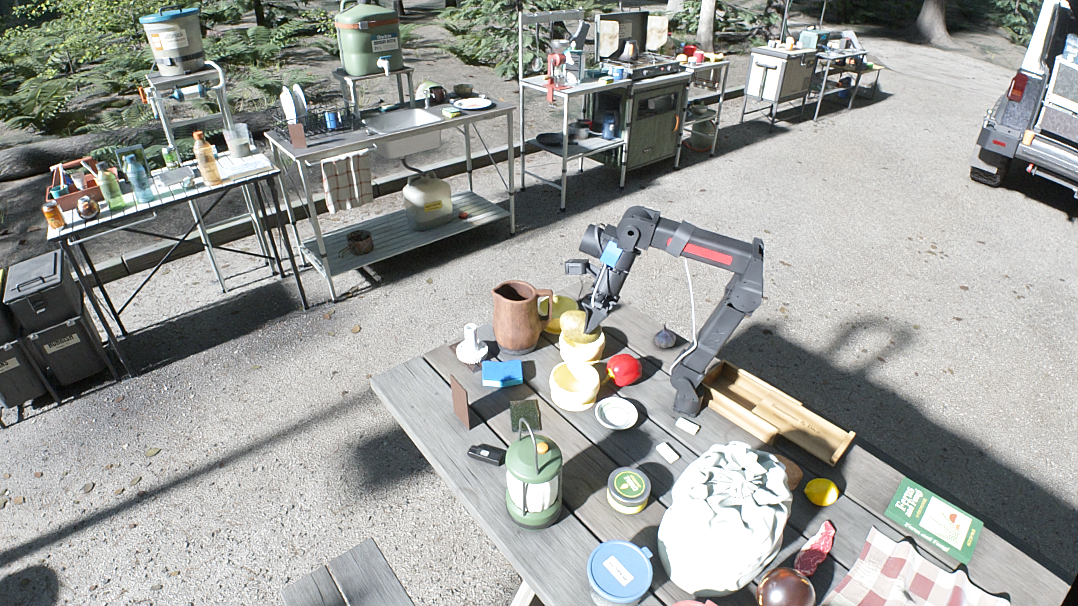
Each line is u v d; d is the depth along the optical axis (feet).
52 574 5.133
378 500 6.189
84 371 7.504
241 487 6.292
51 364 7.128
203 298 9.667
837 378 7.812
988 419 6.990
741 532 2.526
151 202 7.035
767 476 2.739
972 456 6.472
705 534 2.631
